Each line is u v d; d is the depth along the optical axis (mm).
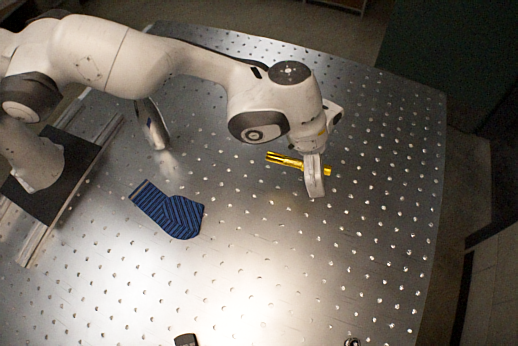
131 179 857
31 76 357
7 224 783
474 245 1419
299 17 2585
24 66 362
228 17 2599
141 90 426
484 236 1341
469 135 1889
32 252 724
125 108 997
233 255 745
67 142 875
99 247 754
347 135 921
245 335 649
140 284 708
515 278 977
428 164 866
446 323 1315
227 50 1134
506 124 1697
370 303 676
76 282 705
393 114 964
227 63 546
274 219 791
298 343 638
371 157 880
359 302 679
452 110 1811
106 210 808
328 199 816
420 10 1399
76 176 812
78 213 804
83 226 784
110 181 855
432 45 1531
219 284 710
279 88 464
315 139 565
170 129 944
